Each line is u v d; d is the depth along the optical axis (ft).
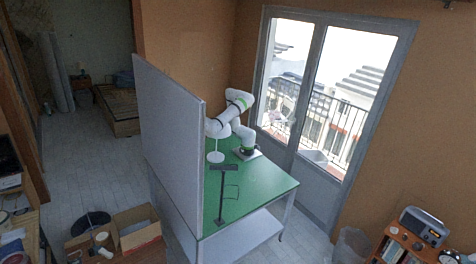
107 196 8.693
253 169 7.013
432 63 4.811
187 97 3.624
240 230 7.128
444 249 4.615
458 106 4.628
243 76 9.945
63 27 13.811
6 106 6.413
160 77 4.402
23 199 7.056
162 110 4.723
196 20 8.668
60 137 11.695
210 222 5.151
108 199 8.573
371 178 6.365
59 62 12.689
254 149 7.900
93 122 13.358
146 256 5.243
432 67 4.825
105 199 8.558
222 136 6.527
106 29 15.140
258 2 8.356
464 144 4.675
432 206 5.346
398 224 5.571
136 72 5.678
